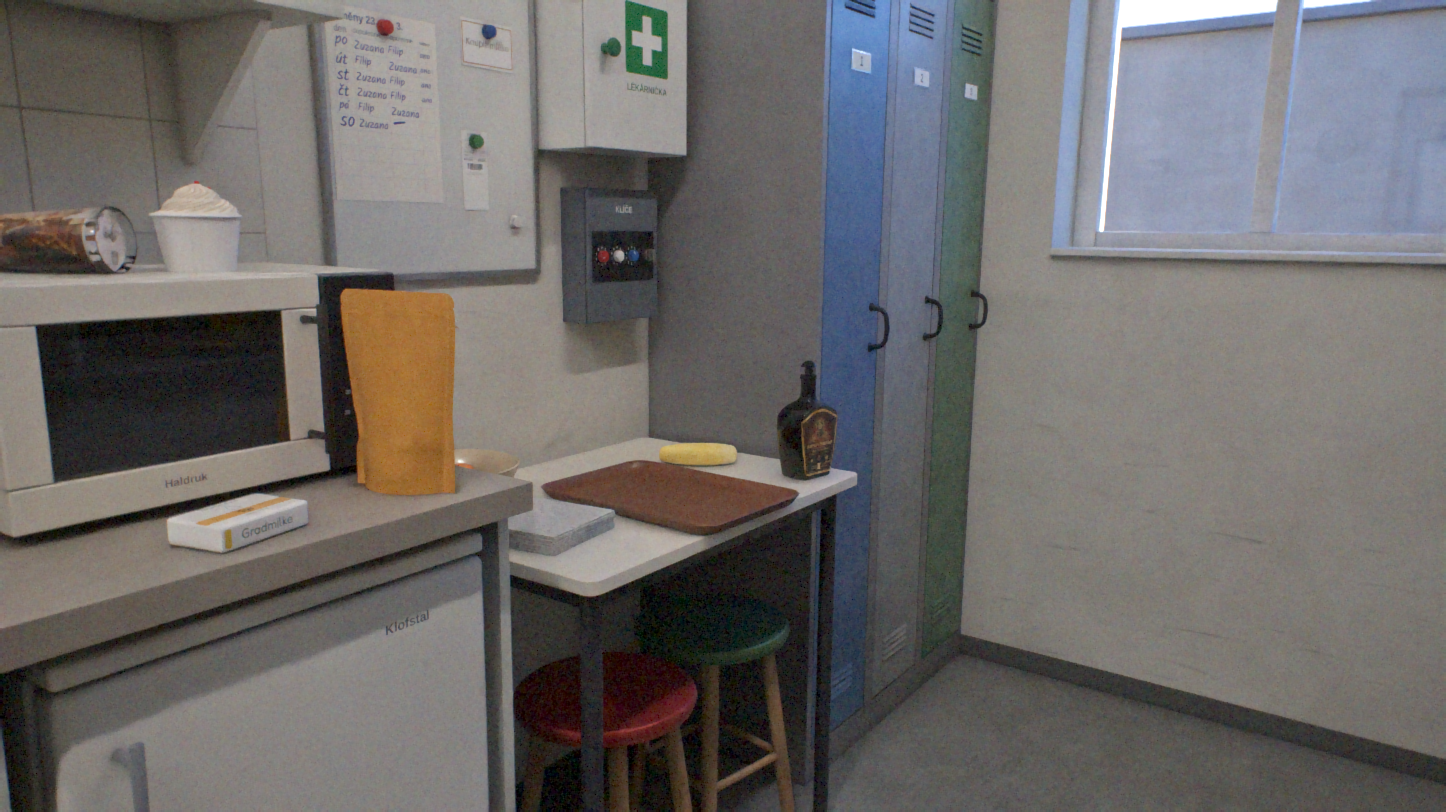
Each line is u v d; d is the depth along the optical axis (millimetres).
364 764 1171
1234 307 2423
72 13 1314
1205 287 2452
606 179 2154
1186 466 2535
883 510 2424
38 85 1292
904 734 2492
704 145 2159
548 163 2013
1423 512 2273
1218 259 2408
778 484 1923
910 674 2677
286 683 1077
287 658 1074
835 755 2364
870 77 2126
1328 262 2304
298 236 1599
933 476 2650
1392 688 2358
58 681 900
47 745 916
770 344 2137
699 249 2206
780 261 2093
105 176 1364
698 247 2207
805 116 2012
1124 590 2667
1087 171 2731
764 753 2309
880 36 2140
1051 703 2666
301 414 1241
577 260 2047
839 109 2037
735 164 2122
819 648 2065
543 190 2010
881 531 2429
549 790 2229
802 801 2201
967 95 2535
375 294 1222
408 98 1721
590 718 1477
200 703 1004
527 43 1922
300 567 1040
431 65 1752
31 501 1018
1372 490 2321
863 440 2296
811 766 2271
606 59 1912
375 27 1657
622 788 1615
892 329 2351
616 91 1944
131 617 911
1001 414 2787
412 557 1195
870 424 2315
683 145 2128
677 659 1878
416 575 1210
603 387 2222
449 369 1206
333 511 1156
